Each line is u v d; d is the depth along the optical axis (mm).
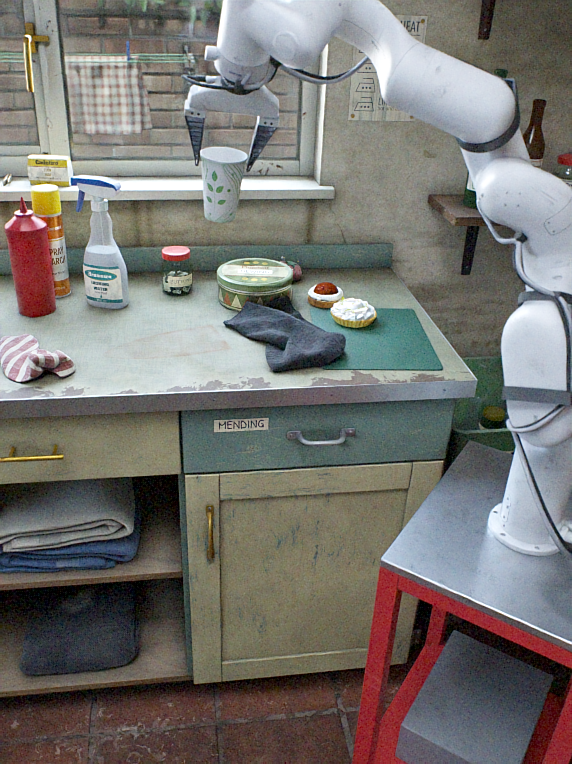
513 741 1313
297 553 1502
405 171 1708
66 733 1639
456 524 1179
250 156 1169
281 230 1738
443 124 924
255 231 1730
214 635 1581
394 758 1384
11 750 1597
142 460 1322
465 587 1056
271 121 1103
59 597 1812
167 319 1490
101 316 1491
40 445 1275
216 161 1153
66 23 2851
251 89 1013
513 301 1928
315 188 1673
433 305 1900
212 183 1181
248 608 1563
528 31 1588
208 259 1723
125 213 1664
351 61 1568
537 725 1455
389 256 1786
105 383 1252
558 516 1107
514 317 938
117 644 1668
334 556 1522
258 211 1707
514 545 1125
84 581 1515
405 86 903
